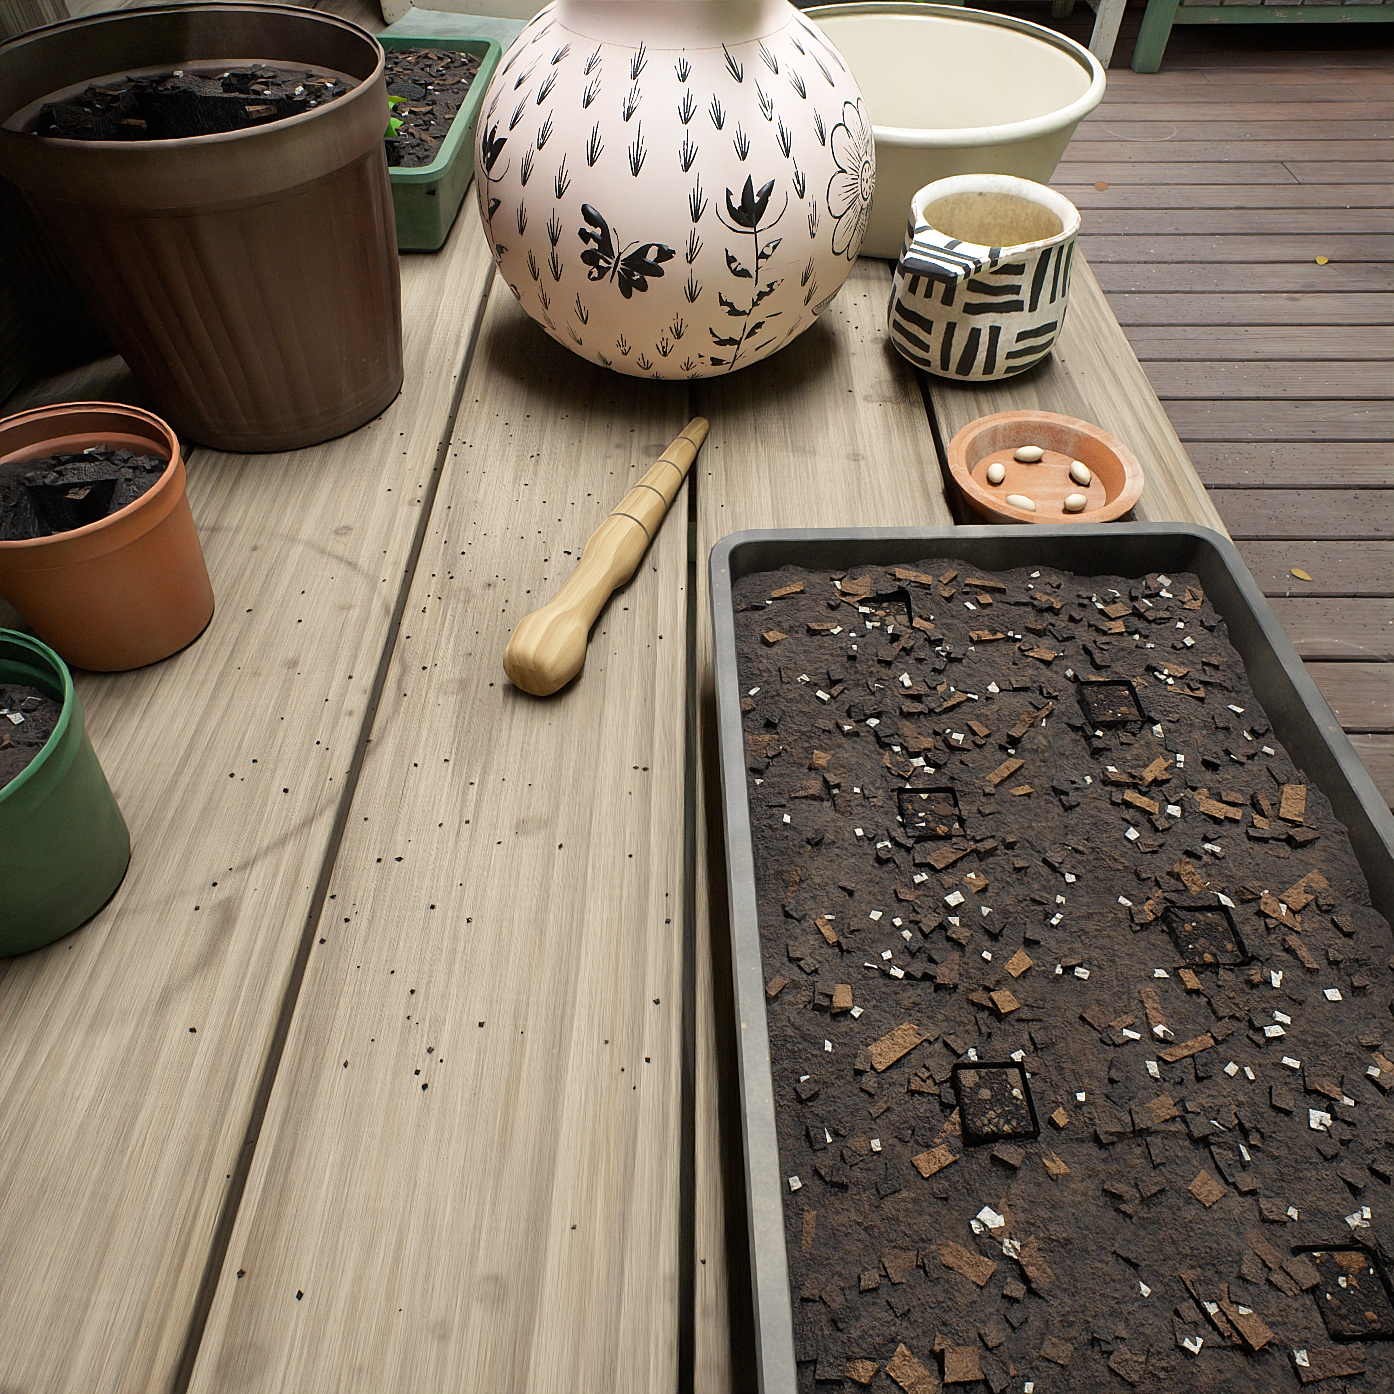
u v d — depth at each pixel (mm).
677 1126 305
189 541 411
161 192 407
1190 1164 256
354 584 458
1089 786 336
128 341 475
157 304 451
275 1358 266
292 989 339
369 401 530
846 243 497
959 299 527
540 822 375
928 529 400
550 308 501
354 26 487
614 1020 325
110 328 481
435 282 640
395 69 740
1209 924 299
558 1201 290
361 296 490
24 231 536
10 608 446
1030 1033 280
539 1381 263
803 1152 265
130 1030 322
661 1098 309
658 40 440
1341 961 287
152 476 409
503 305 622
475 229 688
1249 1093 266
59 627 396
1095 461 507
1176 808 329
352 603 450
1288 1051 273
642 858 365
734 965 279
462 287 636
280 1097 309
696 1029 325
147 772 388
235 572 462
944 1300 237
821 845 316
